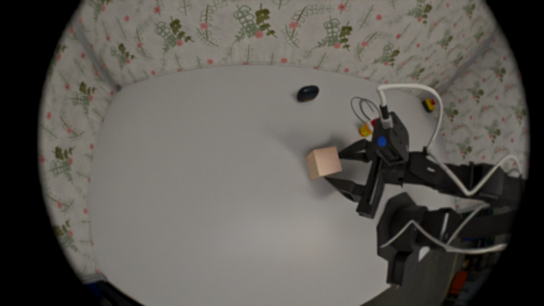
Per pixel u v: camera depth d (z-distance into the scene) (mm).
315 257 221
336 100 387
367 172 314
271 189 266
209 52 319
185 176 243
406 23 210
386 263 218
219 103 320
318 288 188
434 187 113
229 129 299
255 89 353
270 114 330
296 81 389
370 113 397
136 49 200
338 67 425
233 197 247
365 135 340
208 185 247
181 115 291
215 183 251
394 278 179
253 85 358
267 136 307
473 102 234
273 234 232
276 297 171
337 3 213
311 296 178
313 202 268
